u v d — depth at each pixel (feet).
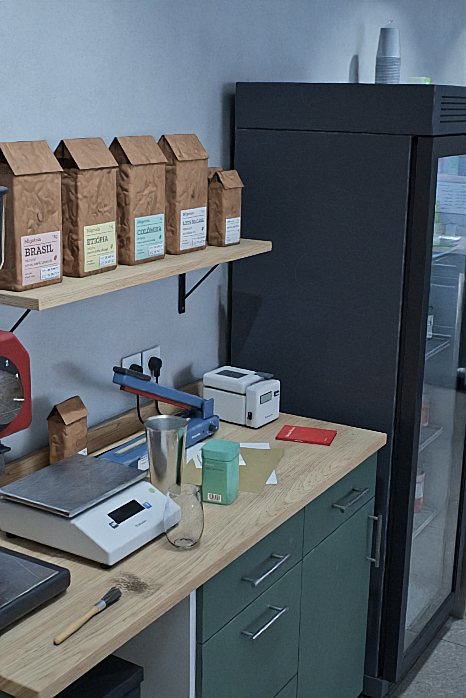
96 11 7.429
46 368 7.546
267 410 8.787
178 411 9.177
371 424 9.025
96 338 8.038
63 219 6.832
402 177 8.361
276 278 9.218
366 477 8.598
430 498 10.880
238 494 7.299
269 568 6.889
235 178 8.419
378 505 9.168
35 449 7.571
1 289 6.433
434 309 10.382
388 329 8.733
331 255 8.869
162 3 8.139
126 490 6.651
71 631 5.333
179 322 9.096
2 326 7.053
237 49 9.273
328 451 8.217
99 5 7.449
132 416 8.528
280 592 7.366
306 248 8.986
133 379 7.474
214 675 6.623
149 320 8.666
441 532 10.898
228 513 6.964
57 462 6.935
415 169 8.319
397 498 9.048
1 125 6.745
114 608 5.642
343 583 8.496
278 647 7.487
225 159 9.379
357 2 11.424
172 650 6.476
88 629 5.413
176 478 7.148
